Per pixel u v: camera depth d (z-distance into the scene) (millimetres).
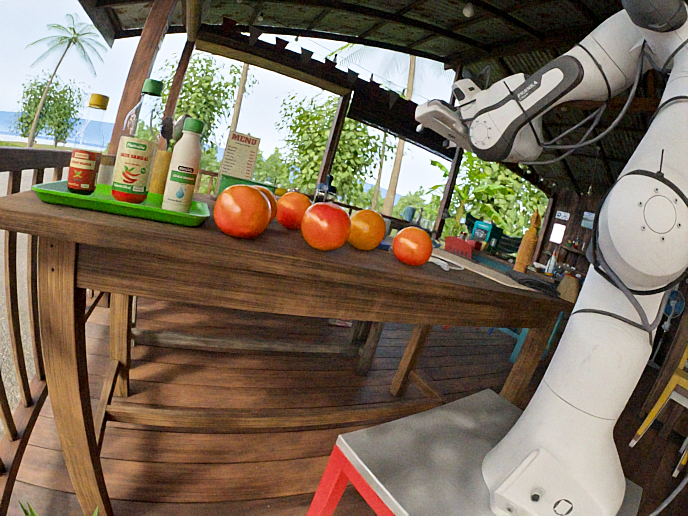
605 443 230
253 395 1225
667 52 196
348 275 460
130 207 373
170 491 677
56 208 318
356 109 3453
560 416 262
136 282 398
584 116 3172
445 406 473
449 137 726
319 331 2034
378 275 481
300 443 1027
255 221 410
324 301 523
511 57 3292
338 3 2491
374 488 296
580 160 4229
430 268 661
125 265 386
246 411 1116
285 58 2786
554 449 253
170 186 443
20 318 1070
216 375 1279
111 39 2395
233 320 1843
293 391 1330
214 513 660
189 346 1427
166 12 1166
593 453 227
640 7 179
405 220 3861
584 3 1659
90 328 1257
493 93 539
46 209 300
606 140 3362
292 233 621
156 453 784
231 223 402
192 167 448
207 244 371
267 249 415
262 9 2672
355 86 3347
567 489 227
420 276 527
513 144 489
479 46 3207
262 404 1186
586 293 301
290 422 940
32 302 632
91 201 349
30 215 272
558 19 2146
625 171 215
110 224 321
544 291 823
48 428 669
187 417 796
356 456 329
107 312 1447
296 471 894
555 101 395
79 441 410
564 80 365
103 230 316
